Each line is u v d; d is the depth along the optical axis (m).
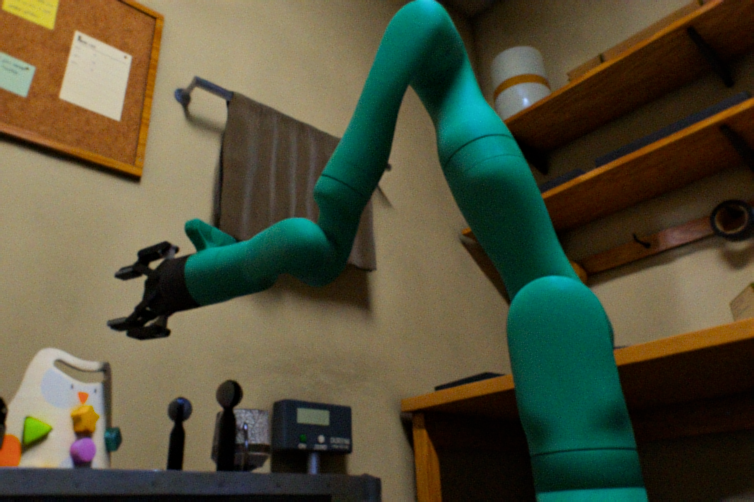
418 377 1.774
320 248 0.735
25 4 1.333
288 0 1.973
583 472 0.503
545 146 2.248
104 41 1.437
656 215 1.916
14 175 1.203
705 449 1.642
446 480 1.707
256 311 1.475
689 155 1.711
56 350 0.837
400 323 1.802
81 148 1.306
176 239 1.397
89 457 0.798
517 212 0.658
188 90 1.518
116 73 1.428
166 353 1.287
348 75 2.050
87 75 1.375
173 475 0.627
